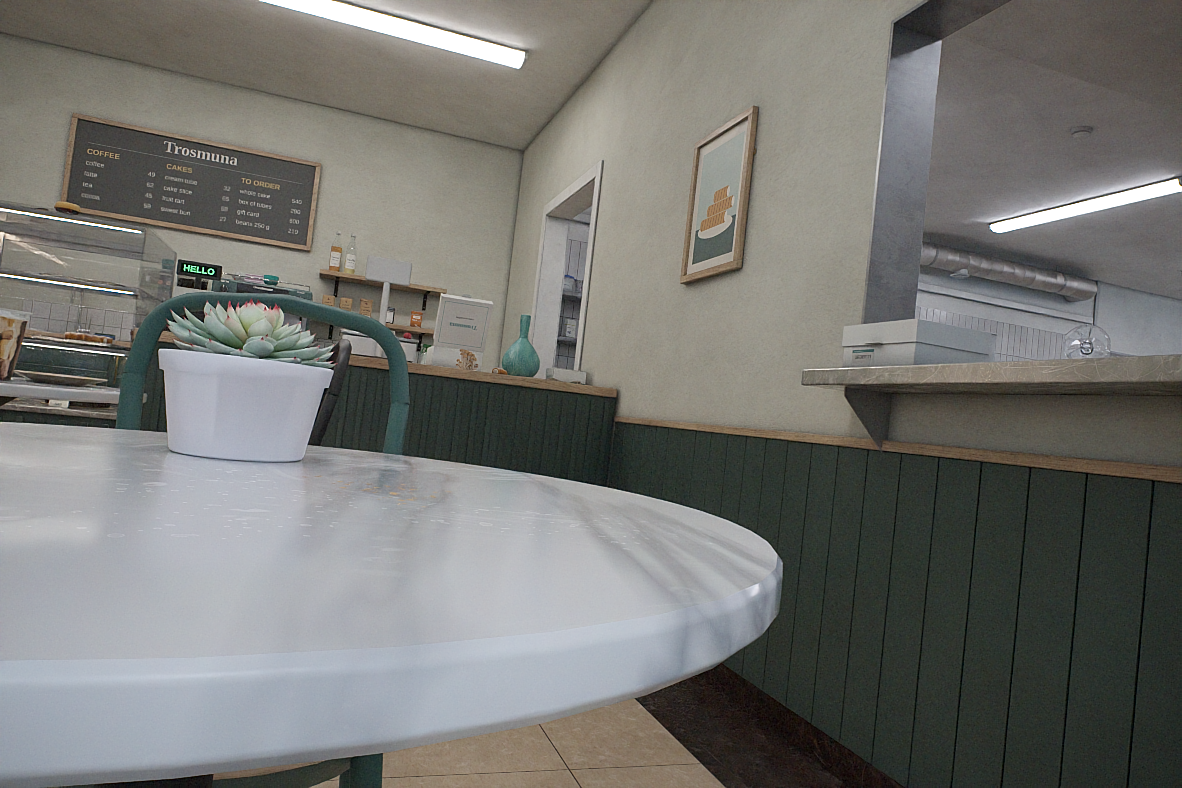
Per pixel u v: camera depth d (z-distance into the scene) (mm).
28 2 4372
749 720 2133
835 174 2126
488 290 5846
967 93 4200
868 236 1963
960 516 1567
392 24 4042
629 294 3482
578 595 224
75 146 4948
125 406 958
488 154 5843
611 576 257
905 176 1975
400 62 4609
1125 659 1227
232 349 491
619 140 3859
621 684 198
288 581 203
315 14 4003
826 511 1971
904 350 1623
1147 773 1176
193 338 492
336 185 5485
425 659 161
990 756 1436
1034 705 1365
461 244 5778
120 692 133
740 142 2639
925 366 1502
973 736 1477
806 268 2203
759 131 2549
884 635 1733
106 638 145
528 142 5727
